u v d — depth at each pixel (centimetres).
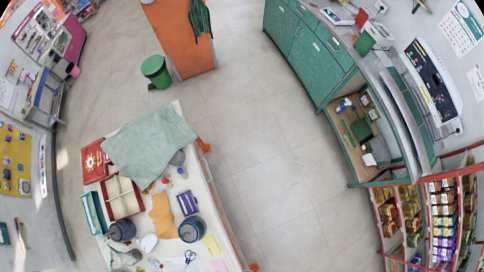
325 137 161.0
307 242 137.2
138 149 62.0
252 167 154.0
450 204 43.9
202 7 95.6
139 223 63.5
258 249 136.3
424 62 42.0
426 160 59.6
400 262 97.1
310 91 156.5
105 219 62.8
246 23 199.9
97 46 203.1
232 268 59.8
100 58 193.3
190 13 95.7
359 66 84.5
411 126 67.2
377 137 138.4
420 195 96.4
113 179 67.5
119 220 56.6
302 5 101.9
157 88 174.0
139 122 71.0
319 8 96.7
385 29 76.0
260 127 162.9
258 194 148.4
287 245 136.9
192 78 176.3
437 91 40.5
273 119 164.9
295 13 116.8
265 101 169.5
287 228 140.9
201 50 144.5
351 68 94.6
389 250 116.9
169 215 62.2
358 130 139.8
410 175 68.5
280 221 142.5
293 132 161.9
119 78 180.0
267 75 177.2
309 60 134.9
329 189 148.9
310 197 147.4
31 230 63.0
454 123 49.0
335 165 154.3
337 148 158.4
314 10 95.3
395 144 123.8
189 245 62.0
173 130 69.6
